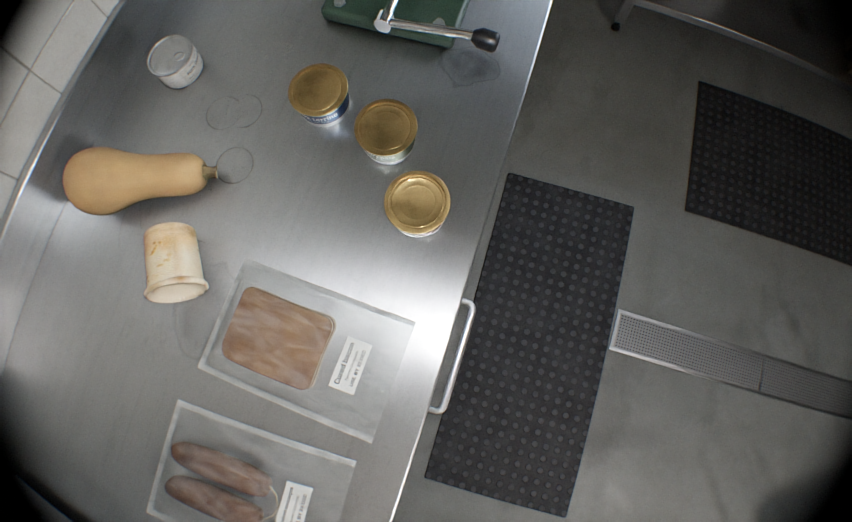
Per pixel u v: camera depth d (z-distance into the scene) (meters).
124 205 0.585
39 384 0.561
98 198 0.551
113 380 0.562
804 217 1.461
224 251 0.602
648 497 1.265
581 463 1.299
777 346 1.360
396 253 0.594
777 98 1.587
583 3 1.708
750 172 1.508
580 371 1.362
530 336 1.393
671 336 1.381
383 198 0.614
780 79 1.609
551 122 1.578
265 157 0.635
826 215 1.460
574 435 1.316
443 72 0.661
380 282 0.585
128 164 0.561
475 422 1.335
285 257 0.597
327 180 0.623
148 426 0.546
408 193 0.571
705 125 1.557
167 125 0.654
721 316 1.392
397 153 0.582
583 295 1.419
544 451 1.307
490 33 0.576
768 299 1.400
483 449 1.315
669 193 1.501
